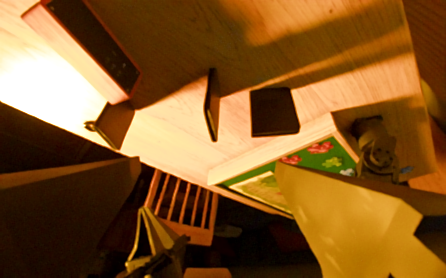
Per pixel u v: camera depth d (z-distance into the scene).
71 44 0.226
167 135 0.481
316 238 0.081
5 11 0.257
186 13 0.260
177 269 0.304
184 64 0.324
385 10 0.243
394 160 0.332
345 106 0.383
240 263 2.644
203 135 0.475
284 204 0.716
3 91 0.379
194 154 0.545
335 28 0.266
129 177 0.101
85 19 0.243
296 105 0.387
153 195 0.876
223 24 0.271
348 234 0.064
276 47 0.295
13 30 0.279
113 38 0.284
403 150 0.497
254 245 2.620
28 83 0.361
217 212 2.515
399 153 0.509
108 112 0.326
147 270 0.269
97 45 0.255
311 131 0.408
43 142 1.875
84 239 0.070
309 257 2.064
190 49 0.303
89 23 0.248
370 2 0.237
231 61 0.317
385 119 0.407
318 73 0.327
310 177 0.085
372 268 0.055
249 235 2.755
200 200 1.982
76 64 0.248
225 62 0.319
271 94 0.345
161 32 0.282
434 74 0.603
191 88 0.364
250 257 2.577
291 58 0.308
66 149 1.962
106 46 0.270
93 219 0.075
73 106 0.410
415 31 0.561
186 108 0.406
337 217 0.069
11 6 0.252
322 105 0.384
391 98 0.361
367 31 0.266
